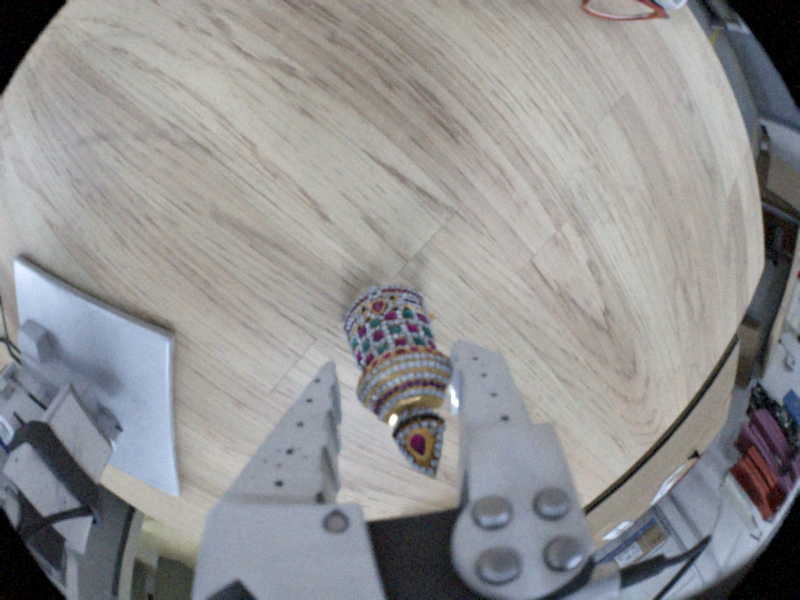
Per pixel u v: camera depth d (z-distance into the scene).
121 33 0.069
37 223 0.095
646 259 0.174
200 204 0.122
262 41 0.097
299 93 0.111
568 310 0.176
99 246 0.115
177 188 0.116
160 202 0.117
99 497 0.085
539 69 0.119
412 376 0.100
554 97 0.126
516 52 0.115
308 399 0.087
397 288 0.146
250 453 0.182
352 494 0.212
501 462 0.050
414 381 0.099
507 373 0.092
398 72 0.114
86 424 0.103
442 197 0.139
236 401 0.164
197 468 0.183
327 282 0.146
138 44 0.078
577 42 0.113
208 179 0.118
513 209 0.147
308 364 0.162
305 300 0.148
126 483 0.184
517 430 0.057
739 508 0.586
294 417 0.079
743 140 0.147
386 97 0.118
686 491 1.212
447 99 0.122
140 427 0.152
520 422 0.070
